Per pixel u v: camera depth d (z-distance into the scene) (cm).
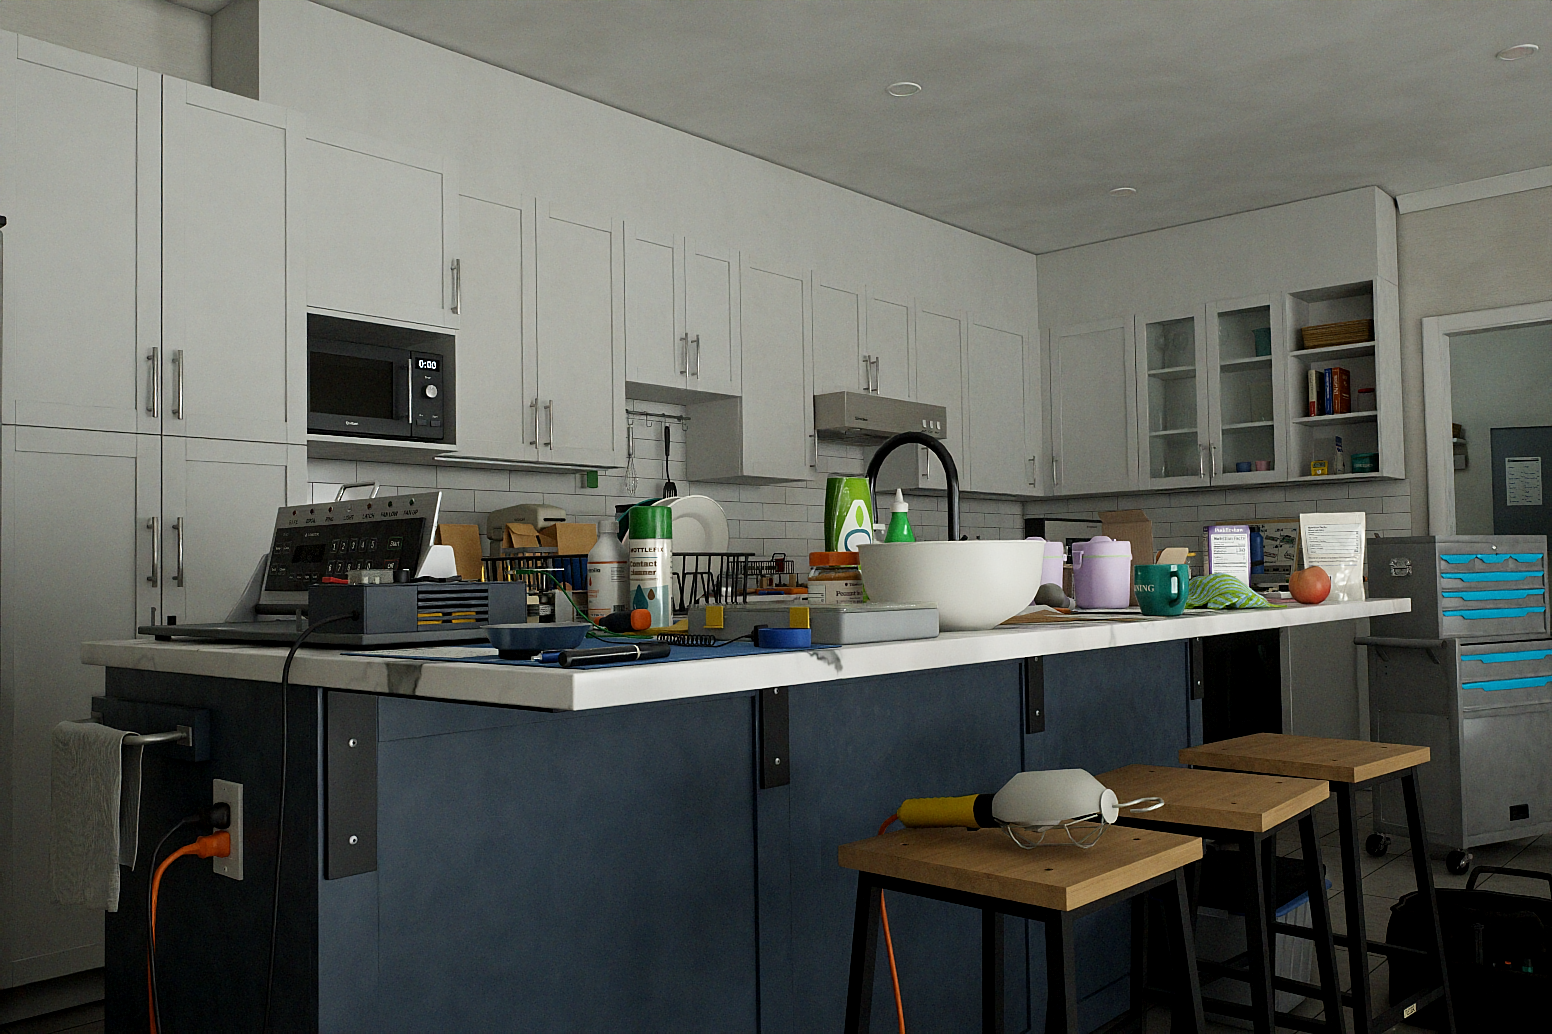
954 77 439.1
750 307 511.8
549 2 376.5
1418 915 268.9
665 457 516.5
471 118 414.5
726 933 187.9
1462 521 819.8
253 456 325.4
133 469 303.9
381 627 145.0
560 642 121.9
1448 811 404.2
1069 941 138.4
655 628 176.2
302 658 137.2
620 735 173.8
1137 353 646.7
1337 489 611.0
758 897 192.3
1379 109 477.1
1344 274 580.9
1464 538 416.1
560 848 165.3
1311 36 410.0
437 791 151.7
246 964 150.0
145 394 305.7
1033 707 253.6
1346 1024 271.1
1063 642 168.7
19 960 281.0
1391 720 422.8
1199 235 627.8
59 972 286.9
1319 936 197.7
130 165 305.9
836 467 600.4
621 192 463.0
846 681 210.2
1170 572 203.5
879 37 405.2
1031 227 633.5
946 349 618.0
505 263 421.2
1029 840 155.5
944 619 166.4
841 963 207.9
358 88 383.9
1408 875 399.3
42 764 286.6
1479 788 406.2
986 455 641.9
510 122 426.3
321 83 374.7
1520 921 258.3
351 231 363.7
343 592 146.4
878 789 217.1
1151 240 644.8
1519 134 507.7
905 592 165.3
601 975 169.7
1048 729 259.5
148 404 306.2
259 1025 147.6
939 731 231.5
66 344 293.7
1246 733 452.2
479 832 156.0
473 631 153.7
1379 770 218.5
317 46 374.2
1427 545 411.8
